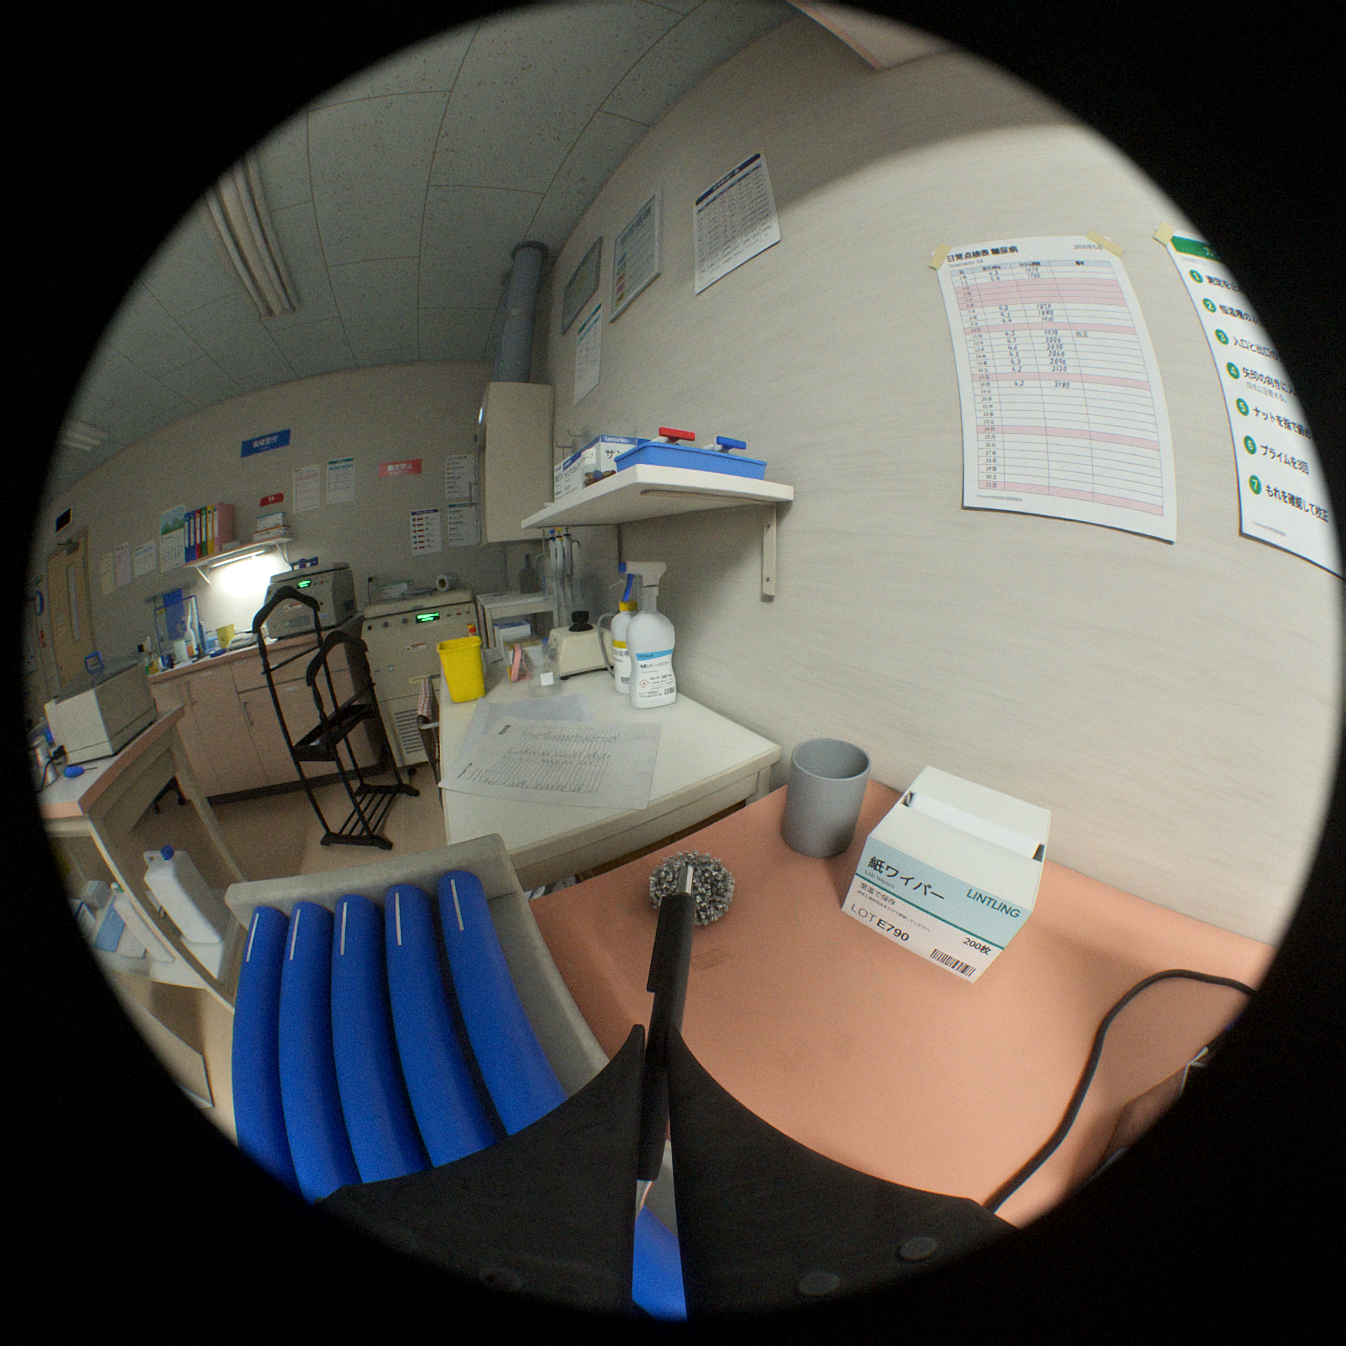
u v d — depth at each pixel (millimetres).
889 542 348
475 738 531
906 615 348
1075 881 180
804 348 361
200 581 1013
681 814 438
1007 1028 96
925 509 306
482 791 407
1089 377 128
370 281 728
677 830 441
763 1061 130
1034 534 222
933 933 173
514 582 2177
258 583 1345
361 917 128
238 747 1003
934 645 327
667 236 485
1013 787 262
